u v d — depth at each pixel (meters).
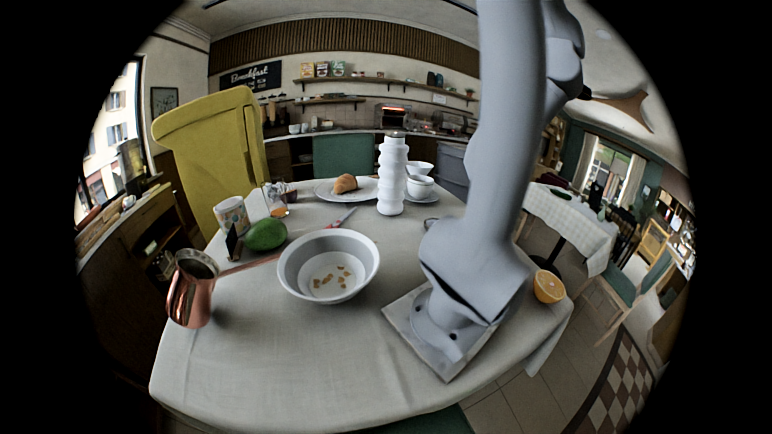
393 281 0.301
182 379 0.093
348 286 0.265
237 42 1.003
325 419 0.123
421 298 0.243
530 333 0.205
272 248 0.330
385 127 2.034
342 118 2.325
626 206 1.986
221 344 0.164
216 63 1.061
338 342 0.207
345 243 0.302
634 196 1.666
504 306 0.127
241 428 0.086
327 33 1.423
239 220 0.354
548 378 0.579
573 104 2.266
